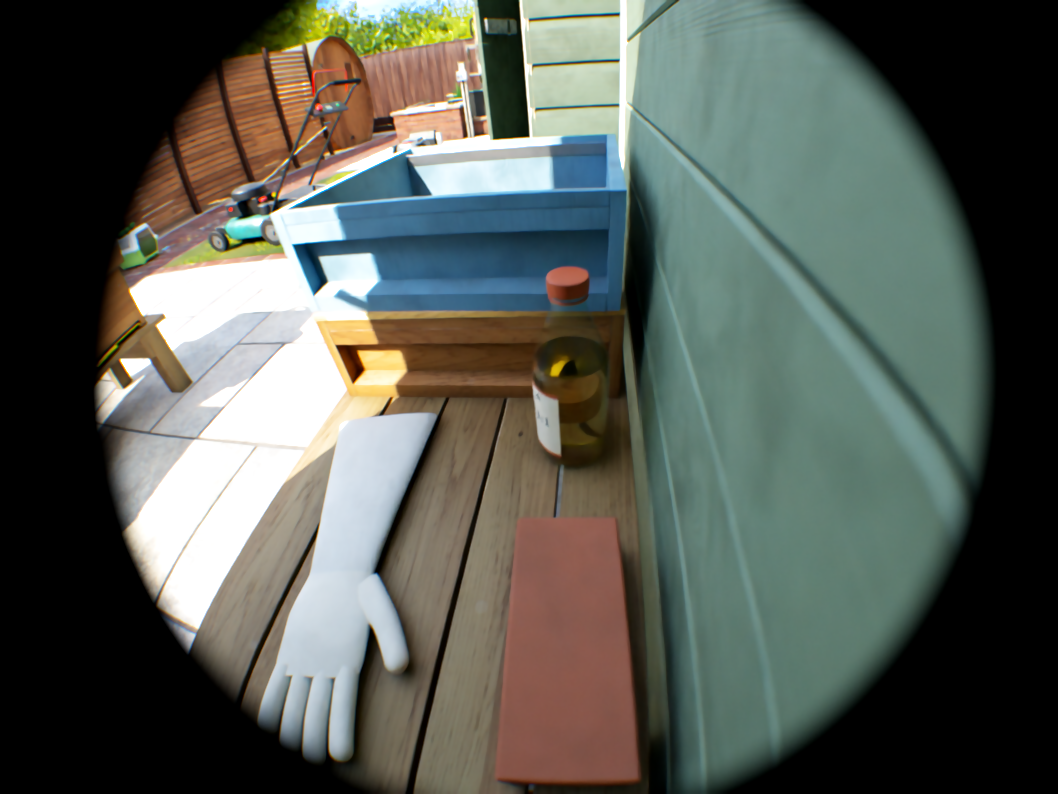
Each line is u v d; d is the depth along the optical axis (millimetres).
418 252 521
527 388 619
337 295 549
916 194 74
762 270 165
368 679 336
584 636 305
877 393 93
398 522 471
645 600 491
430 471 529
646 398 536
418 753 296
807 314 128
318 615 357
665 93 375
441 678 337
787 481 140
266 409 1302
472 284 530
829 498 112
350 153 6680
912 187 75
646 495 518
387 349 627
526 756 242
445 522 467
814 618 113
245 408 1313
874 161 88
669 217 376
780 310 149
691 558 279
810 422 126
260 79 5202
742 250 188
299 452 1138
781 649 132
